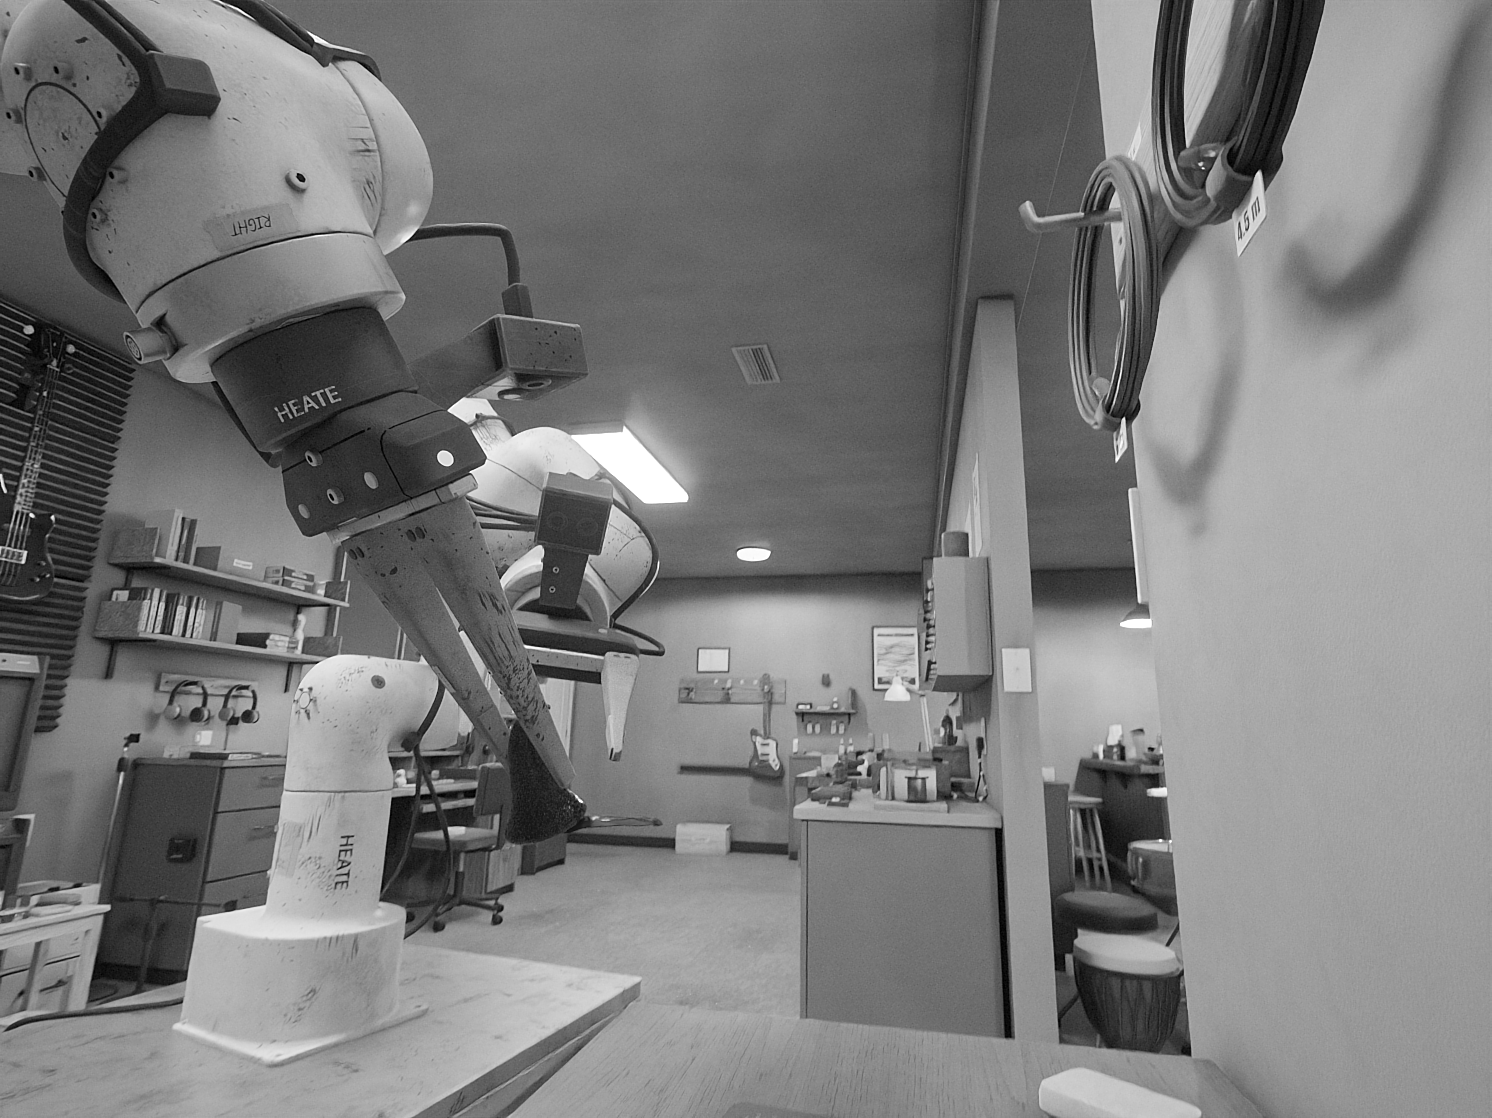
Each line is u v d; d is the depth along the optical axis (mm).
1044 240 2462
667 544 6508
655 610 7841
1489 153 294
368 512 262
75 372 3155
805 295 2799
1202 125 514
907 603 7325
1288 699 463
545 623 469
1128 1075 550
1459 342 313
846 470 4615
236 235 223
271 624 4144
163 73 203
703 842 6958
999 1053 583
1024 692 2051
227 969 559
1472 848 313
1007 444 2209
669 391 3606
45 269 2744
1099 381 657
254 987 546
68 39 206
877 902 2062
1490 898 304
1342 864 409
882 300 2819
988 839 2040
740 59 1829
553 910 4644
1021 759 2016
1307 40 323
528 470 585
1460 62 308
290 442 270
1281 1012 483
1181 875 660
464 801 4597
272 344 239
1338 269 398
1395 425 355
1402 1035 362
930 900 2036
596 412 3861
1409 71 339
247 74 228
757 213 2366
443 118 2026
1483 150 297
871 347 3159
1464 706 315
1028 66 1527
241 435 3988
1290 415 452
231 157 221
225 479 3888
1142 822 5456
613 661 450
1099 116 1971
